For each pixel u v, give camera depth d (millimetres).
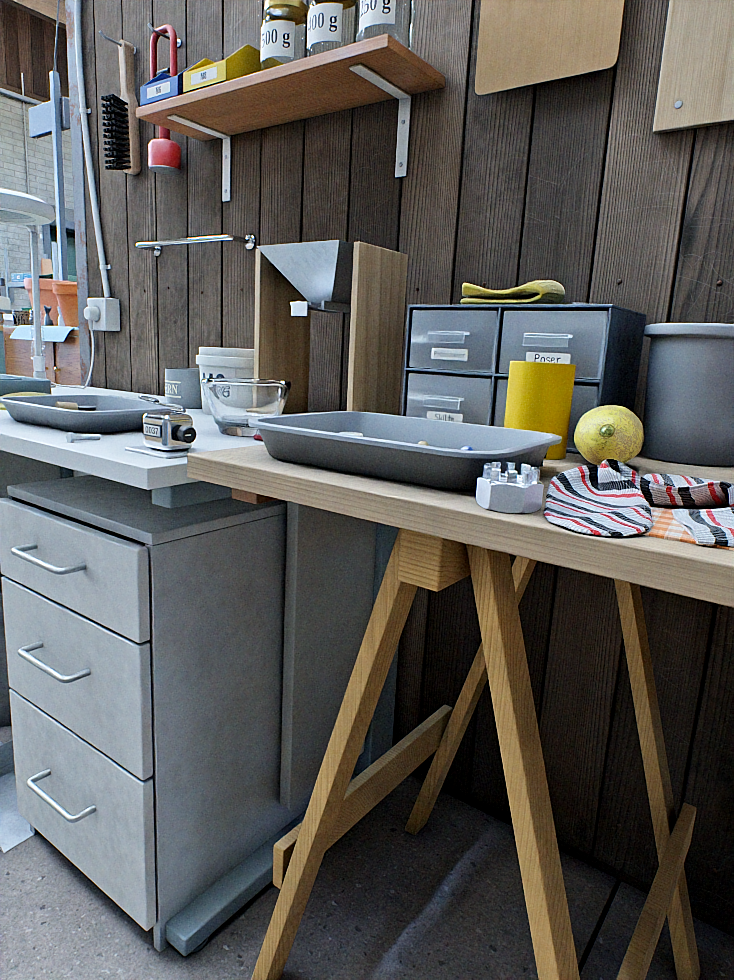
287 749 1069
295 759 1078
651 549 426
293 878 797
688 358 776
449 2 1066
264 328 1161
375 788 970
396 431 811
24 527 968
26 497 993
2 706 1451
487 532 495
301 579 1013
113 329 1717
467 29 1054
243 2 1329
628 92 927
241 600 958
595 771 1100
